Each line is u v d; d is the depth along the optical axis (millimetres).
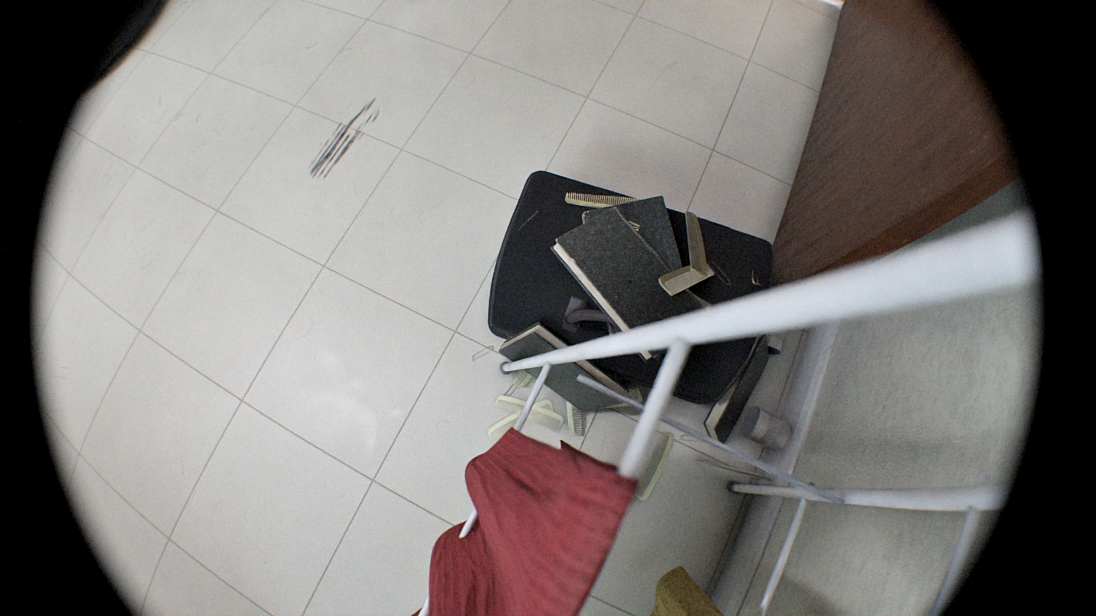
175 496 747
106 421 780
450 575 343
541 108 968
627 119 961
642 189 915
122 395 795
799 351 825
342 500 753
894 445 500
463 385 807
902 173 485
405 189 913
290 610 700
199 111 976
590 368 668
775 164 935
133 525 728
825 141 808
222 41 1037
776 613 552
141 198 913
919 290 94
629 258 570
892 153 527
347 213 899
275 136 951
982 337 427
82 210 909
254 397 799
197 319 838
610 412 795
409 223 893
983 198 363
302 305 846
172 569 710
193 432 779
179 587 702
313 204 904
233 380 806
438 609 293
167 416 786
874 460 523
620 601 712
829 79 937
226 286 856
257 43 1031
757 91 988
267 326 835
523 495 257
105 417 782
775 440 729
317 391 803
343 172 925
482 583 304
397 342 828
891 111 570
